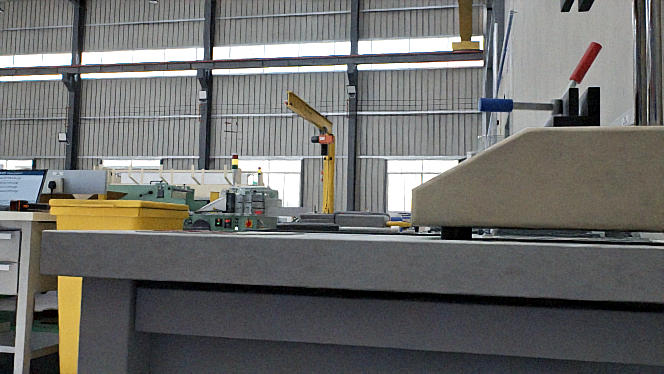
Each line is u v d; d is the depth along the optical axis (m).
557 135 0.535
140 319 0.567
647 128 0.521
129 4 26.707
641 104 0.683
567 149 0.532
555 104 0.676
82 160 26.596
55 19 27.435
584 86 2.203
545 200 0.533
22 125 27.369
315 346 0.565
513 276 0.467
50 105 27.145
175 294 0.561
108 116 26.492
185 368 0.590
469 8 19.201
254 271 0.511
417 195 0.557
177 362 0.592
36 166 27.054
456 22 23.622
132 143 26.154
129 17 26.684
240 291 0.555
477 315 0.504
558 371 0.519
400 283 0.484
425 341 0.511
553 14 3.059
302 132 24.587
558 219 0.529
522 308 0.497
